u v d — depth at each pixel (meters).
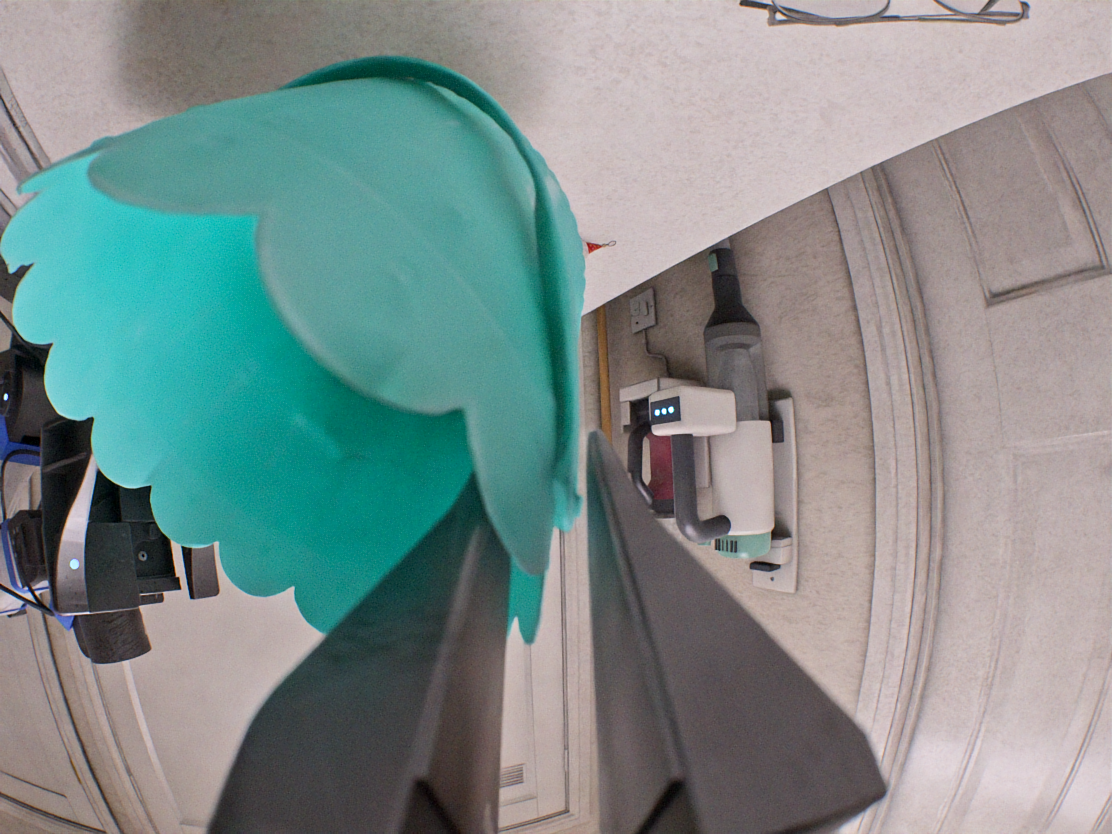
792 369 0.670
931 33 0.110
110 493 0.194
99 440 0.128
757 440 0.615
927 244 0.498
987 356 0.427
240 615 0.761
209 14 0.107
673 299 0.935
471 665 0.054
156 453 0.154
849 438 0.573
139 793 0.512
